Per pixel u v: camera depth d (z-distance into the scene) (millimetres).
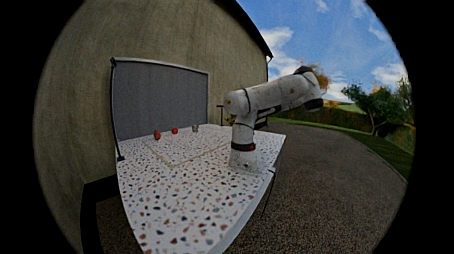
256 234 647
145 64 914
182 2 941
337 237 304
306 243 422
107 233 308
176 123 1433
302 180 1294
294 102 487
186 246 162
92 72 470
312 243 395
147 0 524
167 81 1207
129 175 396
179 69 1296
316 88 330
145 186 355
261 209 928
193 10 1177
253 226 736
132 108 923
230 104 420
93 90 543
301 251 368
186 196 345
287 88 341
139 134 1032
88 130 561
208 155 698
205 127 1592
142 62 875
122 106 823
